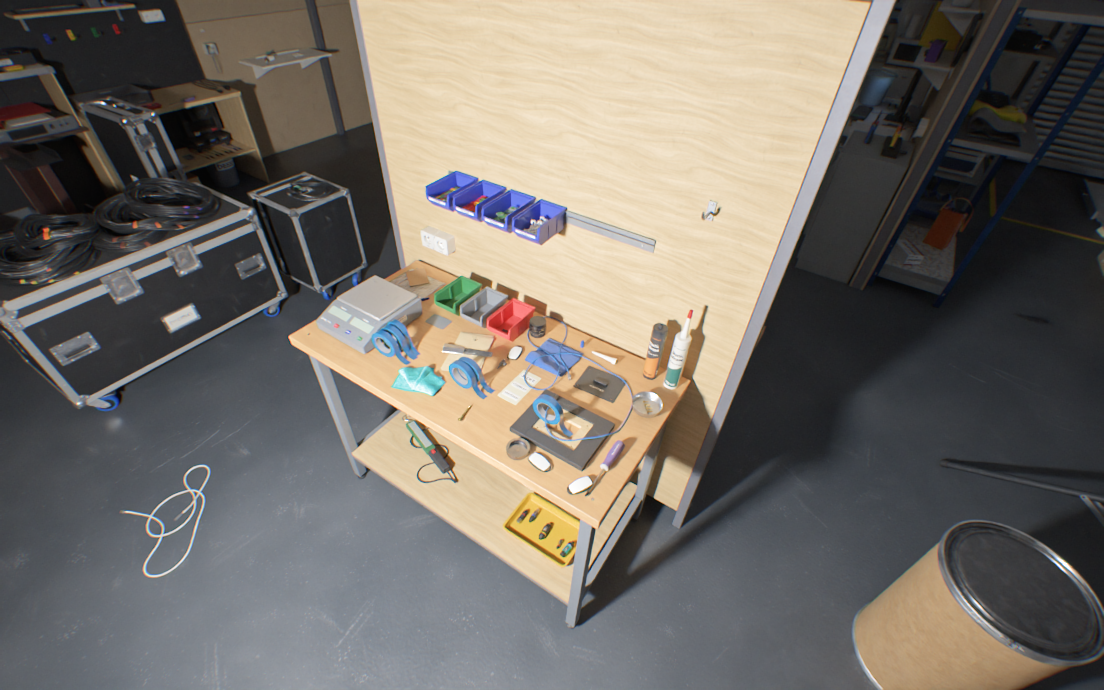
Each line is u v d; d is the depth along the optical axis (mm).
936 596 1573
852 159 3431
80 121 3648
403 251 2305
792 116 1164
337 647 1887
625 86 1337
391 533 2230
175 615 1945
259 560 2116
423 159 1904
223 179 4603
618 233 1598
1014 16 2725
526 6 1365
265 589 2031
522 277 1961
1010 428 2858
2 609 1934
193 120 4276
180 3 4149
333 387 2022
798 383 3055
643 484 2118
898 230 3578
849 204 3591
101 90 3824
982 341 3441
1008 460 2686
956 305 3751
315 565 2111
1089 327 3617
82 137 3743
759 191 1296
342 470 2460
